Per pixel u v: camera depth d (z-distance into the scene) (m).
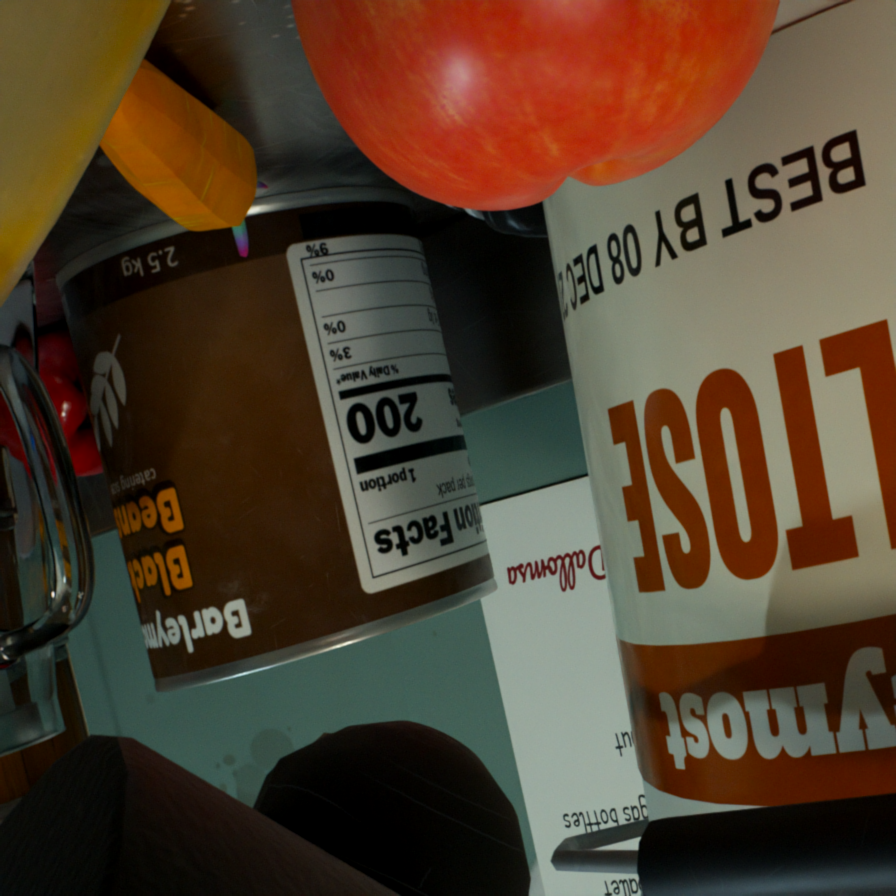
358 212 0.594
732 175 0.293
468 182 0.238
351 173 0.571
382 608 0.590
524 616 0.790
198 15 0.366
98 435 0.603
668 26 0.221
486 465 0.786
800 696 0.304
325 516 0.580
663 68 0.225
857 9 0.275
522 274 0.705
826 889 0.275
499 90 0.219
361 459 0.587
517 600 0.790
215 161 0.399
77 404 0.695
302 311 0.575
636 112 0.229
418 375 0.613
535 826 0.815
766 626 0.307
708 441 0.309
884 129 0.276
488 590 0.642
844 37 0.277
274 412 0.572
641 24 0.218
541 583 0.779
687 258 0.304
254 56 0.407
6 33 0.265
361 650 0.863
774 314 0.293
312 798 0.118
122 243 0.566
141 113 0.335
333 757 0.121
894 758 0.293
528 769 0.809
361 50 0.224
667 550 0.328
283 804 0.119
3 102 0.276
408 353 0.609
